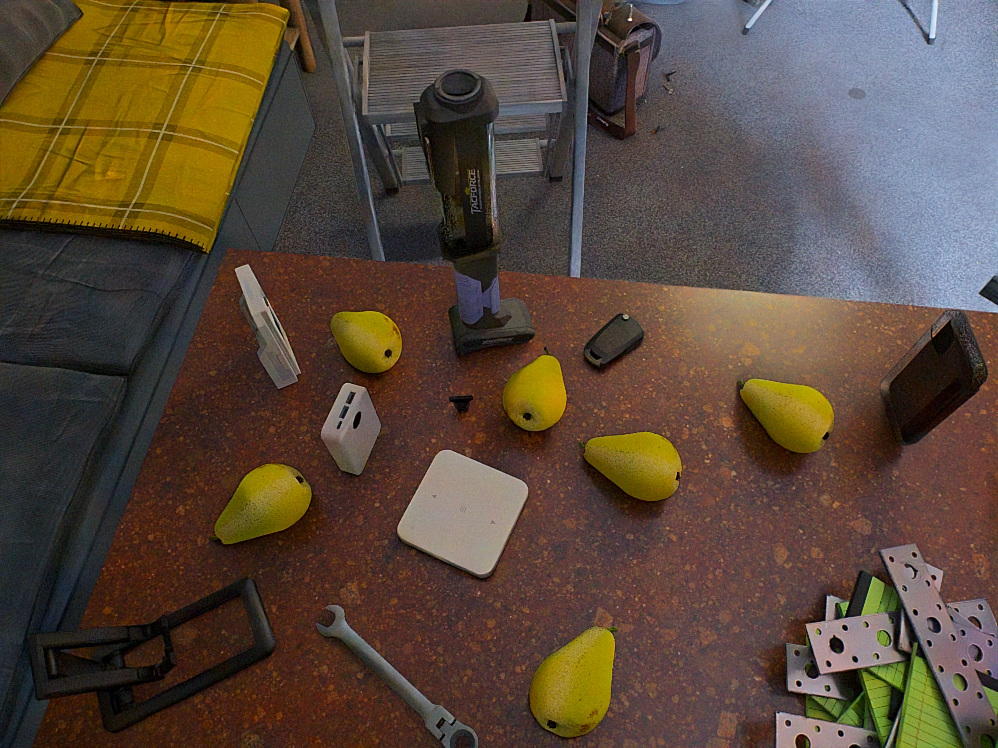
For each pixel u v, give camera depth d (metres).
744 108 2.012
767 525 0.714
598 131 1.982
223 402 0.798
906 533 0.706
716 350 0.814
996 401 0.774
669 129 1.979
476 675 0.653
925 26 2.165
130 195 1.314
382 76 1.156
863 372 0.795
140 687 0.655
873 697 0.593
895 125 1.964
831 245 1.767
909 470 0.738
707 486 0.735
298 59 2.166
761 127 1.974
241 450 0.768
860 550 0.699
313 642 0.670
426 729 0.632
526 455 0.757
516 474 0.747
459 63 1.167
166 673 0.621
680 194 1.862
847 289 1.702
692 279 1.728
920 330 0.820
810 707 0.628
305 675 0.656
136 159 1.351
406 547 0.712
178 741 0.632
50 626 1.052
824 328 0.825
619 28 1.798
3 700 0.960
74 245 1.278
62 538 1.055
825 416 0.702
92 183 1.324
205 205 1.341
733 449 0.754
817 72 2.077
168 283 1.272
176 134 1.390
